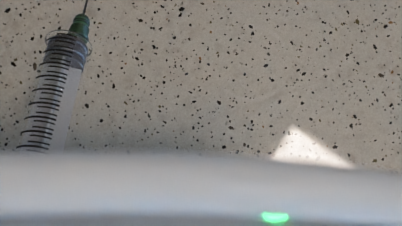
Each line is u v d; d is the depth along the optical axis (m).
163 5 0.280
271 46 0.279
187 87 0.277
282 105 0.277
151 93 0.276
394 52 0.280
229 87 0.277
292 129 0.277
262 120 0.277
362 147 0.277
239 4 0.280
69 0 0.279
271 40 0.279
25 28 0.278
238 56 0.278
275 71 0.278
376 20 0.281
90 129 0.275
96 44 0.278
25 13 0.278
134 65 0.277
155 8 0.279
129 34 0.278
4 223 0.108
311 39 0.280
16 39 0.277
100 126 0.275
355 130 0.277
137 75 0.277
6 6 0.278
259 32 0.280
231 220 0.109
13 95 0.275
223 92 0.277
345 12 0.281
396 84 0.279
